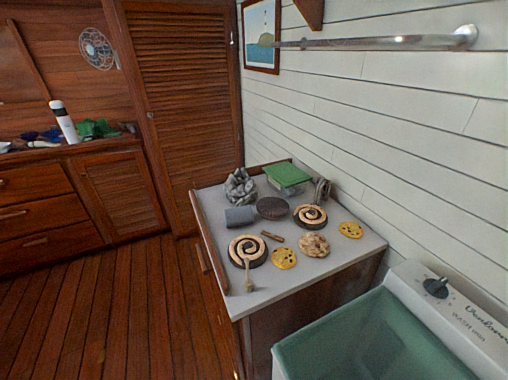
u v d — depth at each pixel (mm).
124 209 1582
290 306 556
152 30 1063
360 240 636
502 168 378
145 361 1115
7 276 1530
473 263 451
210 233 673
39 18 1308
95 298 1404
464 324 393
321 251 582
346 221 705
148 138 1305
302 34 756
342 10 591
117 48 1056
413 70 468
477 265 445
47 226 1418
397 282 481
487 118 380
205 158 1508
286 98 942
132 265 1613
